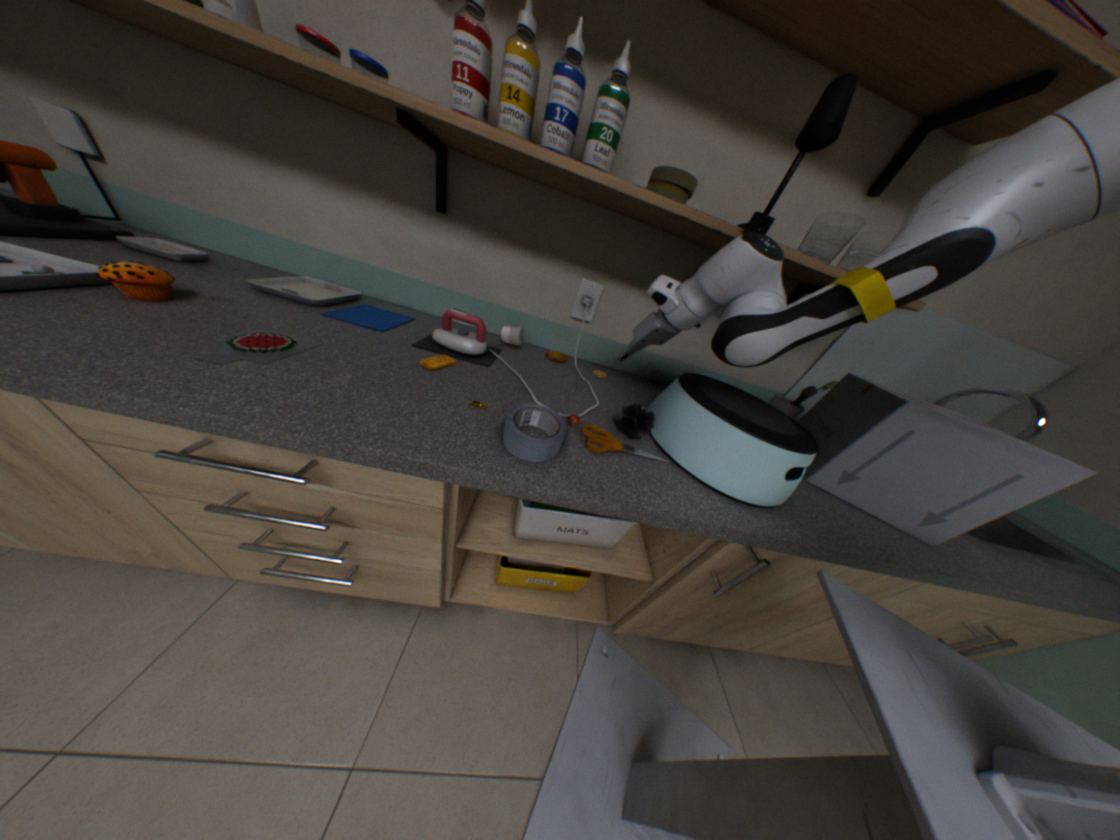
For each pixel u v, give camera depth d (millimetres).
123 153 621
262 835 501
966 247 237
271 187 649
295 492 453
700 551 562
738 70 519
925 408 471
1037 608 626
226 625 703
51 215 549
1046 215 220
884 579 567
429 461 341
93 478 449
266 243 720
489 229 684
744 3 451
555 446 397
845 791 320
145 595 705
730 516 426
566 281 751
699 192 628
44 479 455
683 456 494
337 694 662
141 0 373
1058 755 260
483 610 895
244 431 318
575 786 645
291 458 402
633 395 744
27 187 524
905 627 337
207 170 634
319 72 407
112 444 398
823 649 863
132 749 532
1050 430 860
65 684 568
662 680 879
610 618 834
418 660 753
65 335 338
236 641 685
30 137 610
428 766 615
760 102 542
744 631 788
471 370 584
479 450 384
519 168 555
